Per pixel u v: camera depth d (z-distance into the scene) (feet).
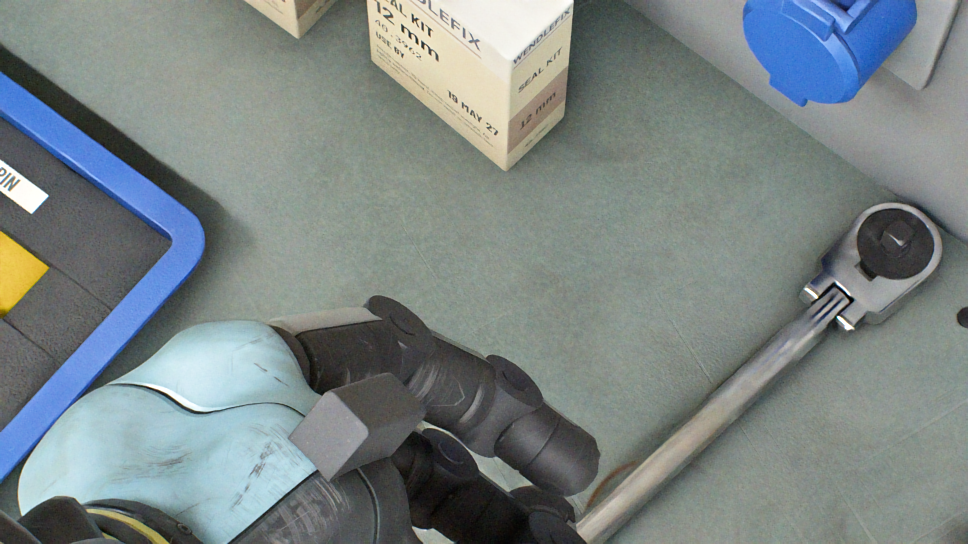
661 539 3.235
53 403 3.184
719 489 3.266
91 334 3.227
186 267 3.268
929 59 3.045
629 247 3.407
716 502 3.259
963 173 3.262
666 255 3.404
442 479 2.177
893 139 3.323
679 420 3.305
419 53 3.349
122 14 3.535
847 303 3.325
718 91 3.512
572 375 3.327
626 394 3.318
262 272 3.375
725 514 3.252
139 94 3.482
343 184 3.434
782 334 3.303
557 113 3.447
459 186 3.438
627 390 3.320
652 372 3.332
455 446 2.224
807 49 2.935
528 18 3.157
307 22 3.507
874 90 3.255
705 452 3.287
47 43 3.512
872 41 2.930
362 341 2.007
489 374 2.140
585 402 3.311
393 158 3.453
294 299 3.360
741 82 3.504
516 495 2.262
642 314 3.366
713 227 3.423
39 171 3.352
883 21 2.933
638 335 3.353
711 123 3.490
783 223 3.429
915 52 3.054
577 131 3.479
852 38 2.908
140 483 1.738
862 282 3.335
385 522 1.778
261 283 3.369
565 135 3.476
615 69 3.521
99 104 3.474
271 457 1.732
